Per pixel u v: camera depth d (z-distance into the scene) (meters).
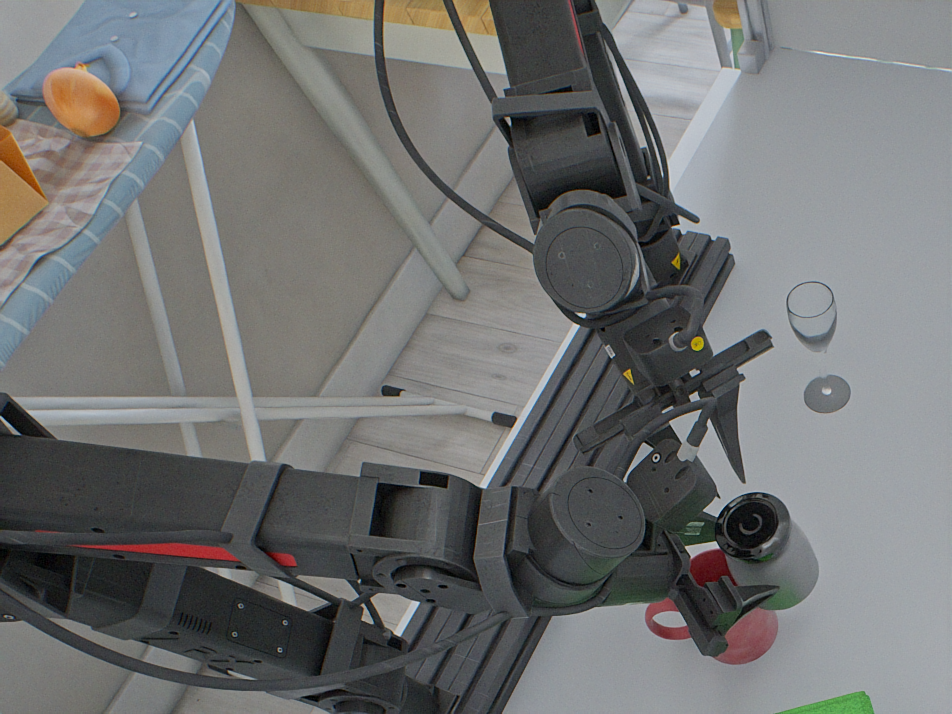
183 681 0.459
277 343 1.834
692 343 0.579
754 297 1.064
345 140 1.775
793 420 0.989
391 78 1.918
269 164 1.714
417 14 1.399
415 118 2.005
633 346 0.581
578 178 0.599
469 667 0.870
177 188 1.569
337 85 1.694
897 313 1.030
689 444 0.572
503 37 0.598
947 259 1.053
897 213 1.090
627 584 0.612
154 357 1.611
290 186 1.767
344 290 1.952
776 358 1.025
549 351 2.082
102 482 0.480
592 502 0.534
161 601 0.586
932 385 0.986
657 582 0.629
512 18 0.598
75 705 1.648
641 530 0.550
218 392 1.743
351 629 0.707
